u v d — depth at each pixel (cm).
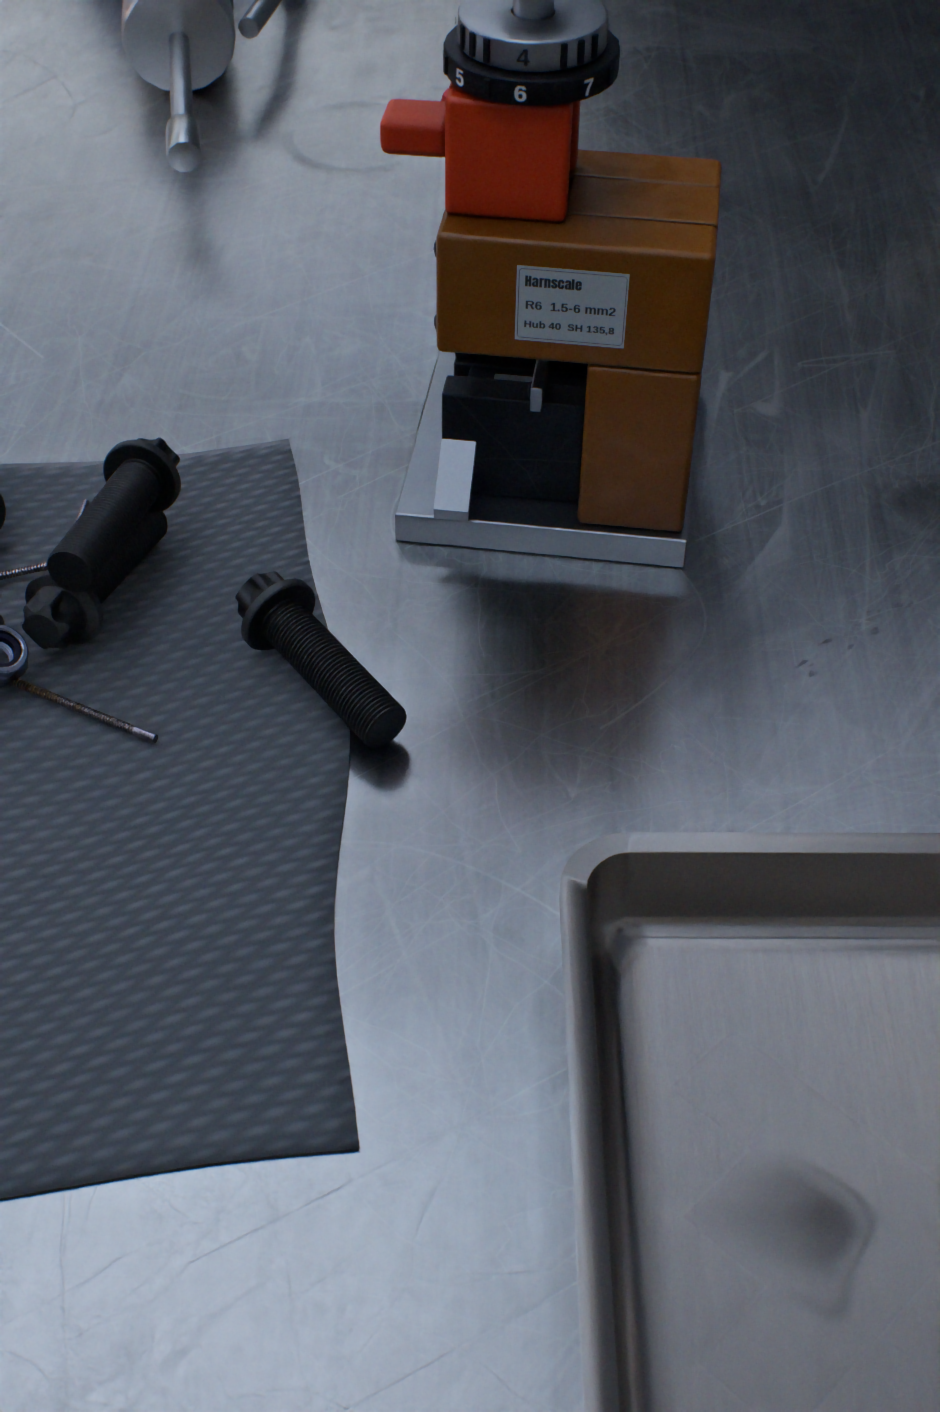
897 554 59.8
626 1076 44.3
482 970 46.9
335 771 51.9
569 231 52.1
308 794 51.3
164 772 51.9
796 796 51.6
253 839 50.0
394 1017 45.8
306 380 67.0
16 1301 39.9
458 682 55.0
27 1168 42.2
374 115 83.5
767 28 91.5
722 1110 43.6
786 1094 43.9
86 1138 42.9
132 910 48.1
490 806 51.2
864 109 84.6
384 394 66.4
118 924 47.8
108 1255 40.8
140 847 49.8
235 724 53.3
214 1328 39.5
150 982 46.3
